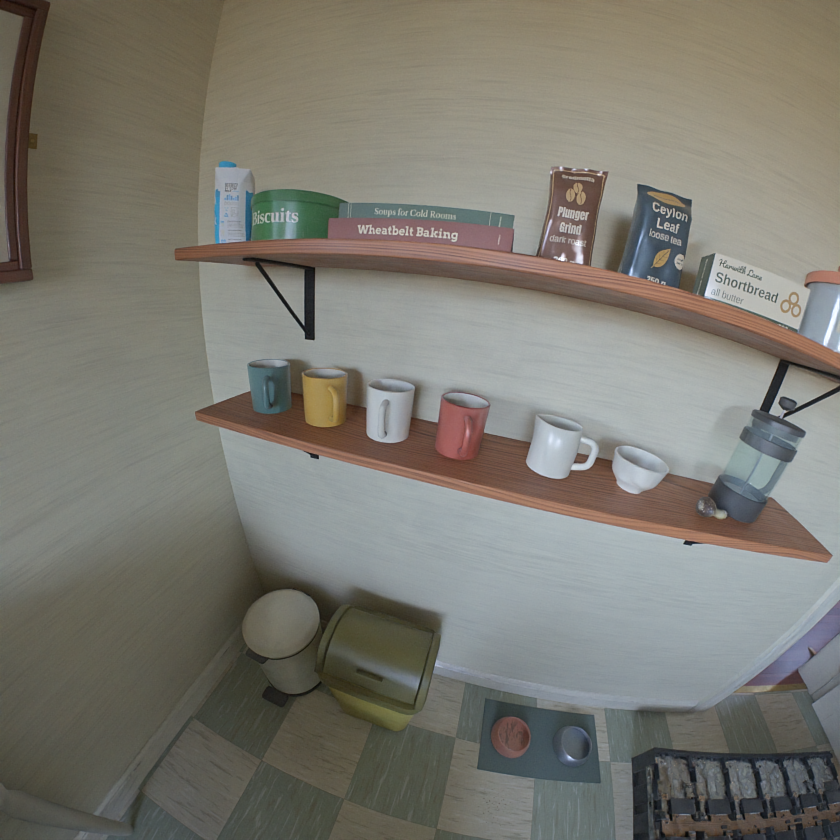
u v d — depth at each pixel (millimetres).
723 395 445
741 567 564
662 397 480
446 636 925
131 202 388
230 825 460
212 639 848
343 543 845
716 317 257
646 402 491
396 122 397
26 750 214
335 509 793
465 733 844
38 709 274
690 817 442
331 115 408
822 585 512
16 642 270
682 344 436
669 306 278
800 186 262
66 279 328
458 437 454
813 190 255
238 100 412
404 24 310
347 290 543
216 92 407
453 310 514
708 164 308
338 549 863
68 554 402
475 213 305
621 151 342
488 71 331
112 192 345
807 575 517
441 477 426
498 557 722
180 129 405
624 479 432
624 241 400
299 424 517
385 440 492
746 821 366
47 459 358
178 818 422
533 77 321
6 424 279
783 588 552
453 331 529
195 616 770
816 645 990
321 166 453
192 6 253
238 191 376
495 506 661
